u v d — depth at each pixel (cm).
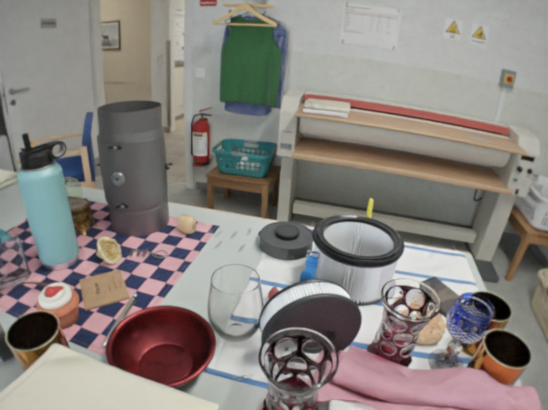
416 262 79.1
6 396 29.6
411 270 76.1
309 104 196.8
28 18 203.7
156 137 74.3
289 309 45.8
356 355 50.8
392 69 238.3
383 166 203.2
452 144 203.2
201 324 51.8
